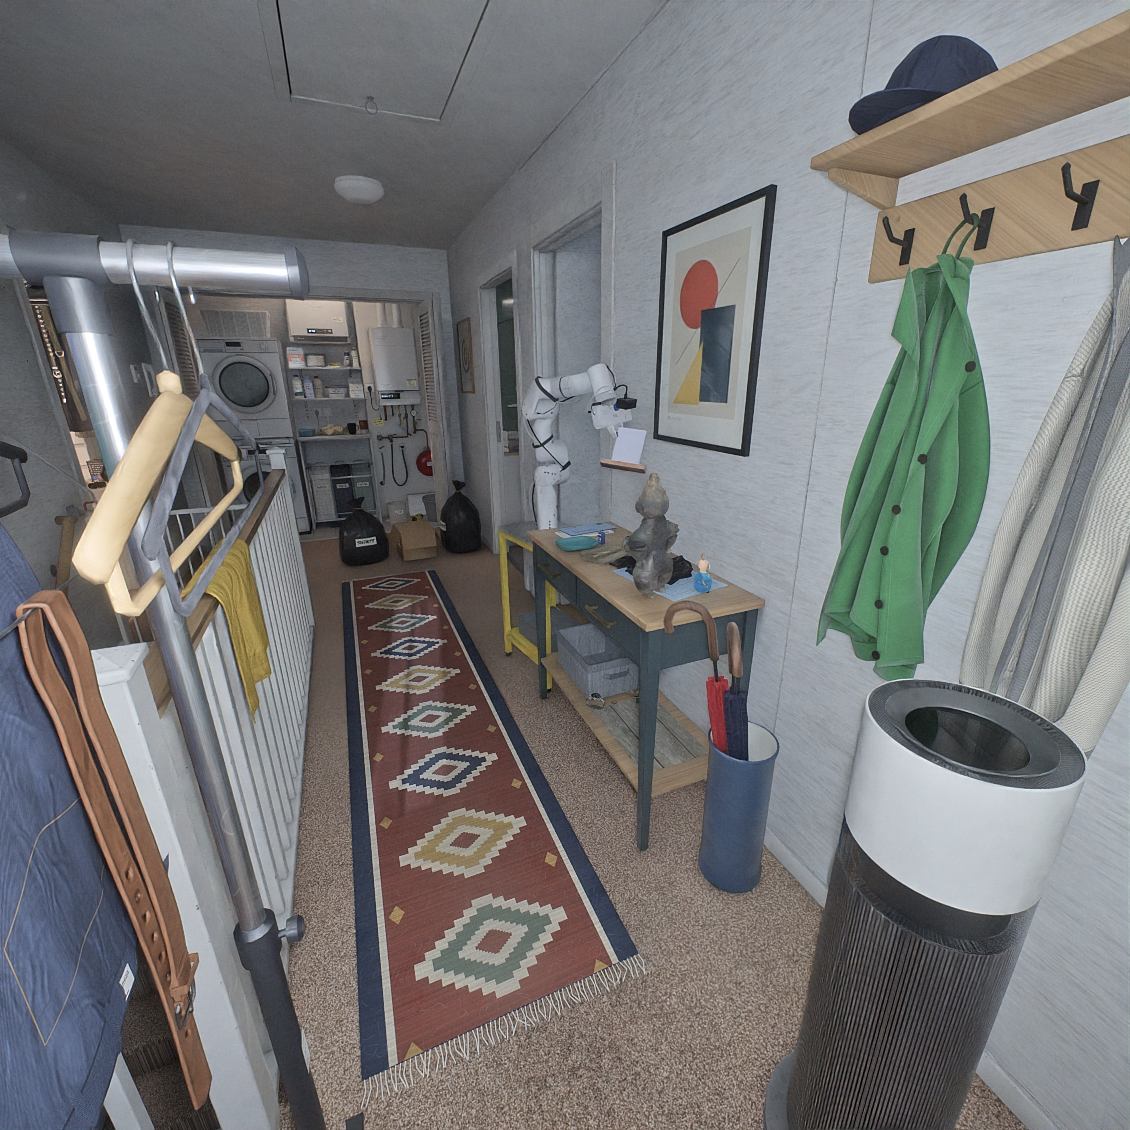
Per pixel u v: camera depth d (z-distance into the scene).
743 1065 1.154
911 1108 0.793
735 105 1.404
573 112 2.223
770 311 1.389
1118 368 0.695
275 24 1.691
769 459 1.464
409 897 1.529
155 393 3.982
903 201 1.041
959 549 1.015
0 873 0.396
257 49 1.837
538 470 2.410
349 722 2.314
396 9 1.632
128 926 0.589
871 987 0.773
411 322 5.332
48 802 0.468
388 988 1.301
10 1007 0.388
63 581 2.324
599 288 2.971
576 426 3.160
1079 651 0.785
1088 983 0.932
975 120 0.805
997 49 0.871
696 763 1.738
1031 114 0.788
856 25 1.080
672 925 1.450
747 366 1.478
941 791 0.640
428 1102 1.099
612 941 1.405
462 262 4.246
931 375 0.948
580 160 2.223
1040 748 0.681
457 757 2.094
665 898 1.525
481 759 2.082
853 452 1.219
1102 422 0.714
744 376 1.494
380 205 3.488
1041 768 0.642
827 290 1.225
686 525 1.873
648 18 1.686
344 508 5.413
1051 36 0.808
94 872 0.526
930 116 0.792
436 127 2.416
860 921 0.771
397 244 4.494
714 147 1.496
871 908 0.749
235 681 1.344
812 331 1.278
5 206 2.444
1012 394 0.918
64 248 0.342
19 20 1.679
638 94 1.789
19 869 0.417
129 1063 2.234
